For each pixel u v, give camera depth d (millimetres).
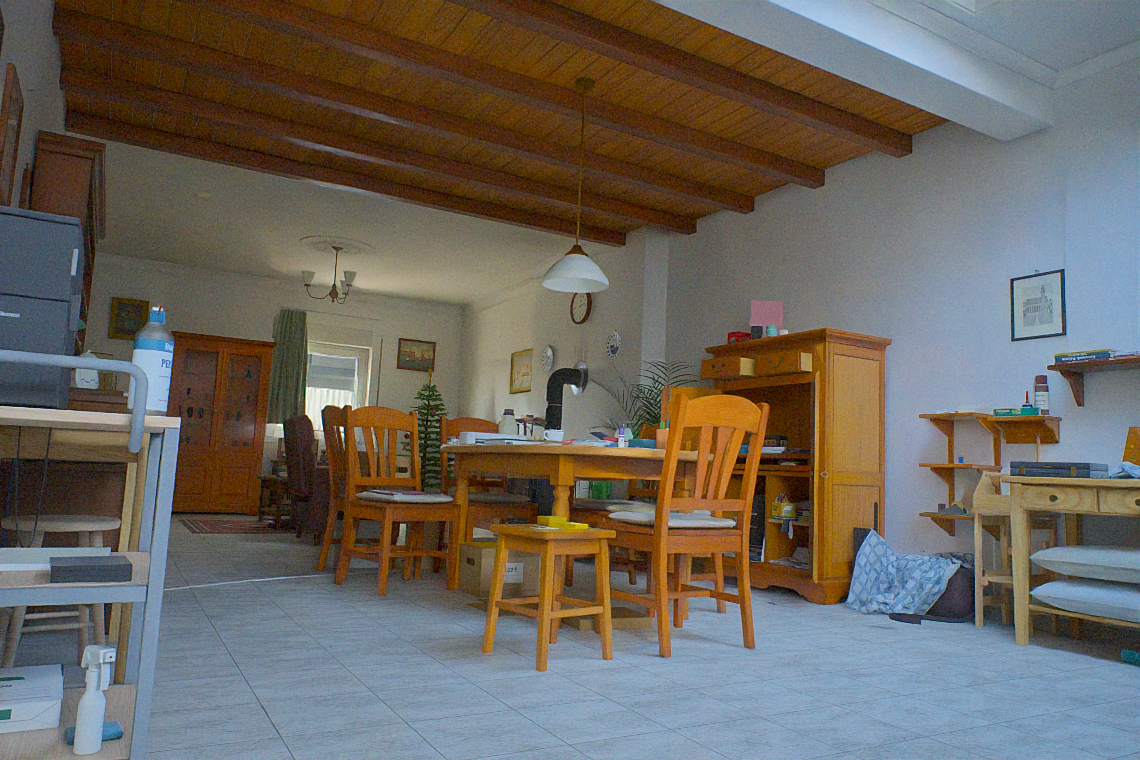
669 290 6841
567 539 2793
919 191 4761
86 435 2016
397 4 3706
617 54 3841
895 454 4724
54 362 1352
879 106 4487
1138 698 2654
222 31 4038
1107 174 3849
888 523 4719
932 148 4712
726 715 2252
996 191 4336
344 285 8149
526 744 1940
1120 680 2901
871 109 4528
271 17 3670
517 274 8816
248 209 6934
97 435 2028
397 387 10344
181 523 7581
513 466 3832
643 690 2473
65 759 1401
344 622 3301
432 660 2729
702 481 3089
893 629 3719
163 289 9079
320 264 8773
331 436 4691
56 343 1469
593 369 7327
